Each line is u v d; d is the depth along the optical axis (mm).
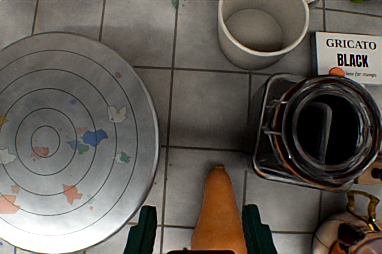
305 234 386
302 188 390
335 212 387
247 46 395
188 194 392
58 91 278
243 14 398
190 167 394
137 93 276
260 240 194
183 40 404
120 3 409
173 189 393
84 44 280
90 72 278
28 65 280
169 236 389
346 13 403
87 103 277
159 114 399
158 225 391
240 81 400
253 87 399
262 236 197
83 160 274
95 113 276
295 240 386
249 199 390
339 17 403
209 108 398
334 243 315
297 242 386
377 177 360
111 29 407
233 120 397
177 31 405
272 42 395
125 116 275
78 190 272
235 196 391
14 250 392
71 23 409
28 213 272
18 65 280
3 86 279
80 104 277
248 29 396
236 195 391
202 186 392
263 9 393
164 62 403
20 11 412
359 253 291
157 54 404
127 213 270
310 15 403
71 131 275
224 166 393
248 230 206
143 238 199
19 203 272
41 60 280
